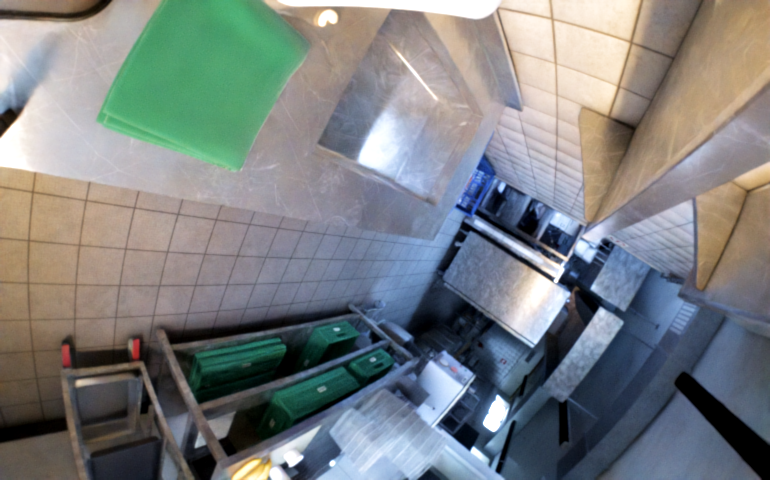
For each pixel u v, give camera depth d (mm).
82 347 986
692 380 1307
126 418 1168
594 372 4035
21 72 135
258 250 1623
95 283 957
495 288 3722
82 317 950
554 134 950
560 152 1075
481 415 7108
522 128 1097
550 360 4246
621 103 533
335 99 413
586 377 4230
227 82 281
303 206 476
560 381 3060
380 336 2506
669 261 1378
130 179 256
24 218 650
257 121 335
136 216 1006
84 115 193
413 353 5013
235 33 257
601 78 505
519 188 2455
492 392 8519
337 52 371
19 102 143
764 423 802
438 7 172
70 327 913
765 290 266
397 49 655
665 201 203
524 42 563
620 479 1677
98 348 1058
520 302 3521
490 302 3731
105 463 727
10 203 597
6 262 632
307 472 1423
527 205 3446
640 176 269
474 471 2208
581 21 396
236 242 1478
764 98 60
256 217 1504
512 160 1682
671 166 156
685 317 1935
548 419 4516
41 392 852
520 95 787
